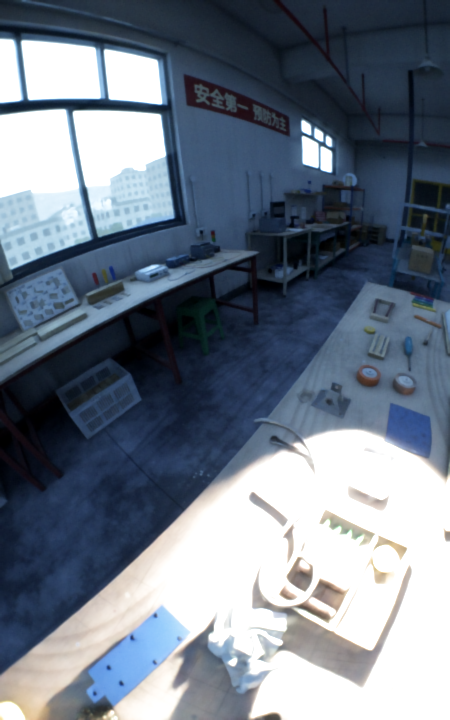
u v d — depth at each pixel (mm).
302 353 2173
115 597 291
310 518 408
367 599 258
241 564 349
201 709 142
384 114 4053
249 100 2184
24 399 1529
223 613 266
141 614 271
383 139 4628
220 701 153
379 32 1296
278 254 3817
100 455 1425
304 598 266
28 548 863
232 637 222
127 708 132
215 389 1889
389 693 120
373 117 4273
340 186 4321
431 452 469
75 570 819
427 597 229
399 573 274
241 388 1874
